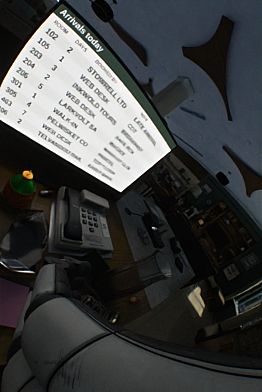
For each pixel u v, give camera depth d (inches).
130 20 63.17
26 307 2.06
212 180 212.64
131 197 38.75
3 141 12.95
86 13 81.42
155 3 36.77
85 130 12.88
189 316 66.30
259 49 24.23
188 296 85.12
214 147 141.86
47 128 11.33
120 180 19.79
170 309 59.20
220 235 168.26
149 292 17.09
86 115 11.77
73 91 9.73
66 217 13.65
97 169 17.07
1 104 7.93
